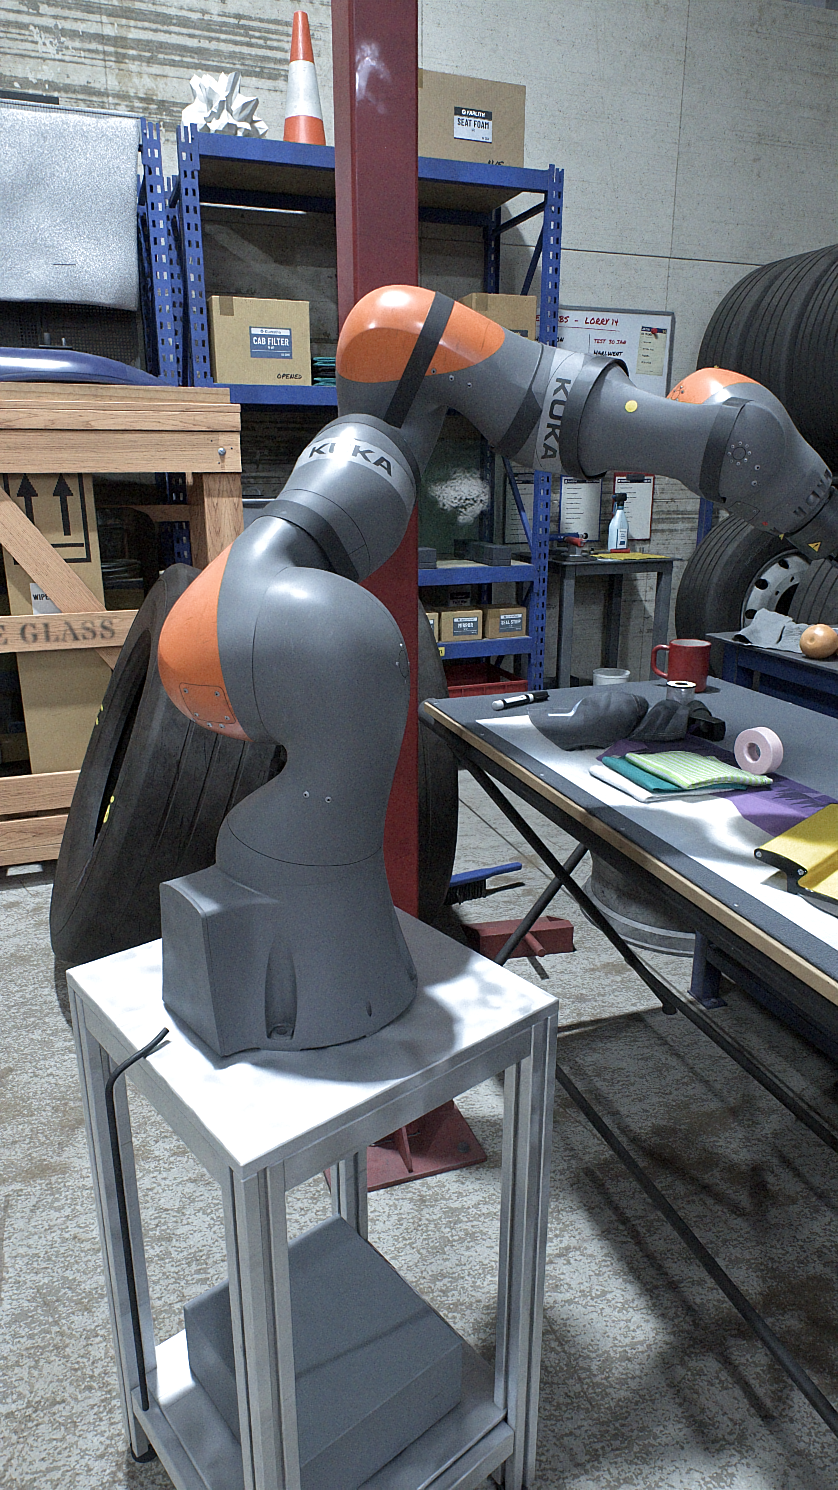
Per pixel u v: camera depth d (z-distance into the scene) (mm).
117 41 3372
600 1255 1557
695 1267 1534
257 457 3944
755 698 1820
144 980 1017
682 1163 1761
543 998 983
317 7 3551
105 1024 960
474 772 1868
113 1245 1117
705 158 4228
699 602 4507
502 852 3156
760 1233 1602
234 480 2764
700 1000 2282
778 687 1998
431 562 3651
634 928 2557
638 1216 1637
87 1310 1456
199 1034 910
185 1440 1114
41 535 2631
